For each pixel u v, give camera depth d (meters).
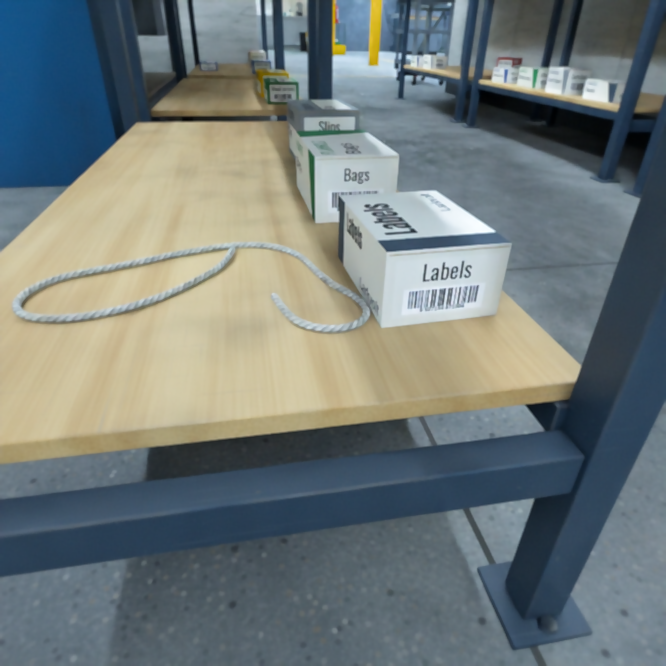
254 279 0.494
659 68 2.339
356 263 0.471
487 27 2.700
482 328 0.419
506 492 0.352
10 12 1.433
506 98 3.694
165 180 0.814
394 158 0.618
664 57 2.307
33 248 0.553
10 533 0.287
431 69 3.615
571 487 0.364
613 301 0.308
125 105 1.294
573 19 2.758
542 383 0.353
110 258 0.533
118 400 0.329
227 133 1.199
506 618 0.459
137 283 0.482
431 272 0.398
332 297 0.463
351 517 0.335
